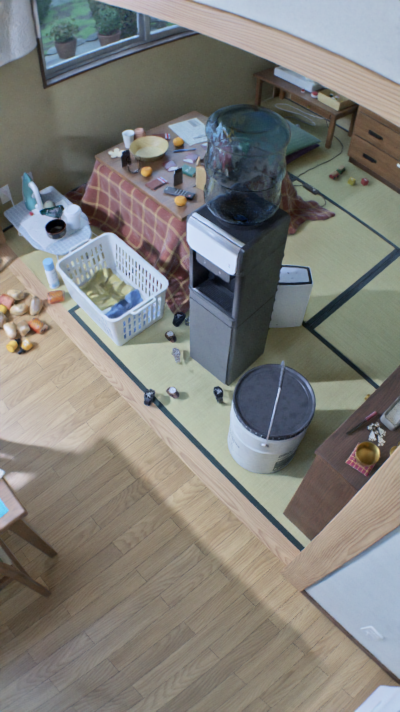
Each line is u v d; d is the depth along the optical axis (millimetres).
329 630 1891
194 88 3357
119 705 1720
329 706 1710
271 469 2232
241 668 1814
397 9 403
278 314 2591
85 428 2380
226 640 1880
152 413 2423
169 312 2736
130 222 2924
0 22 1984
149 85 3072
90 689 1752
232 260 1764
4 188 2871
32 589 1805
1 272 2895
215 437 2364
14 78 2375
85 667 1803
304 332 2677
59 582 1995
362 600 1496
